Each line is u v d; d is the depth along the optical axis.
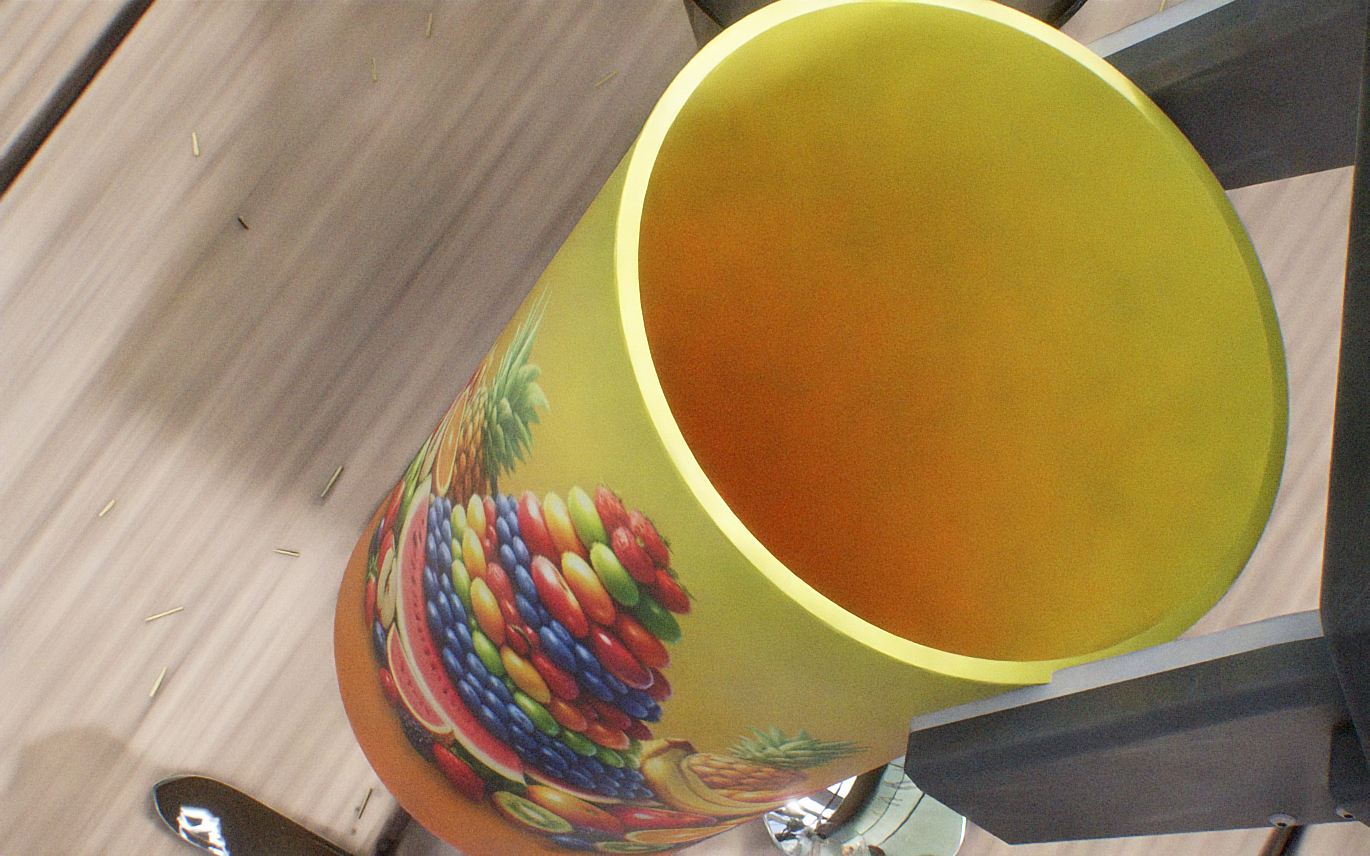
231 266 0.659
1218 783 0.307
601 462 0.318
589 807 0.379
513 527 0.344
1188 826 0.319
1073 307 0.366
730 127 0.352
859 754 0.343
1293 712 0.289
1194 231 0.346
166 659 0.622
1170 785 0.310
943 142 0.360
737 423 0.422
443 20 0.685
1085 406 0.369
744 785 0.359
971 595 0.386
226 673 0.620
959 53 0.345
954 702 0.319
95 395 0.646
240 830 0.604
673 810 0.373
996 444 0.385
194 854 0.605
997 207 0.366
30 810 0.608
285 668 0.621
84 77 0.683
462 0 0.687
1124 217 0.354
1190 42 0.339
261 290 0.656
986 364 0.382
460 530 0.361
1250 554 0.327
